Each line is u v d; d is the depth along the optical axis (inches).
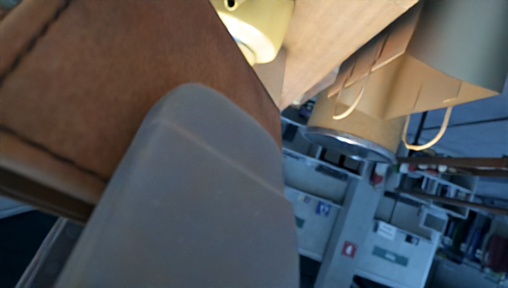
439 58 15.41
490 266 197.85
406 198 150.63
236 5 13.13
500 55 15.62
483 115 100.76
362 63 21.14
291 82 33.82
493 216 315.80
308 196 154.16
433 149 153.60
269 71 24.13
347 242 151.07
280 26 17.13
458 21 15.66
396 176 150.42
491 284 291.36
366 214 153.01
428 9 15.38
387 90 27.28
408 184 166.99
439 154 156.16
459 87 18.71
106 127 1.98
